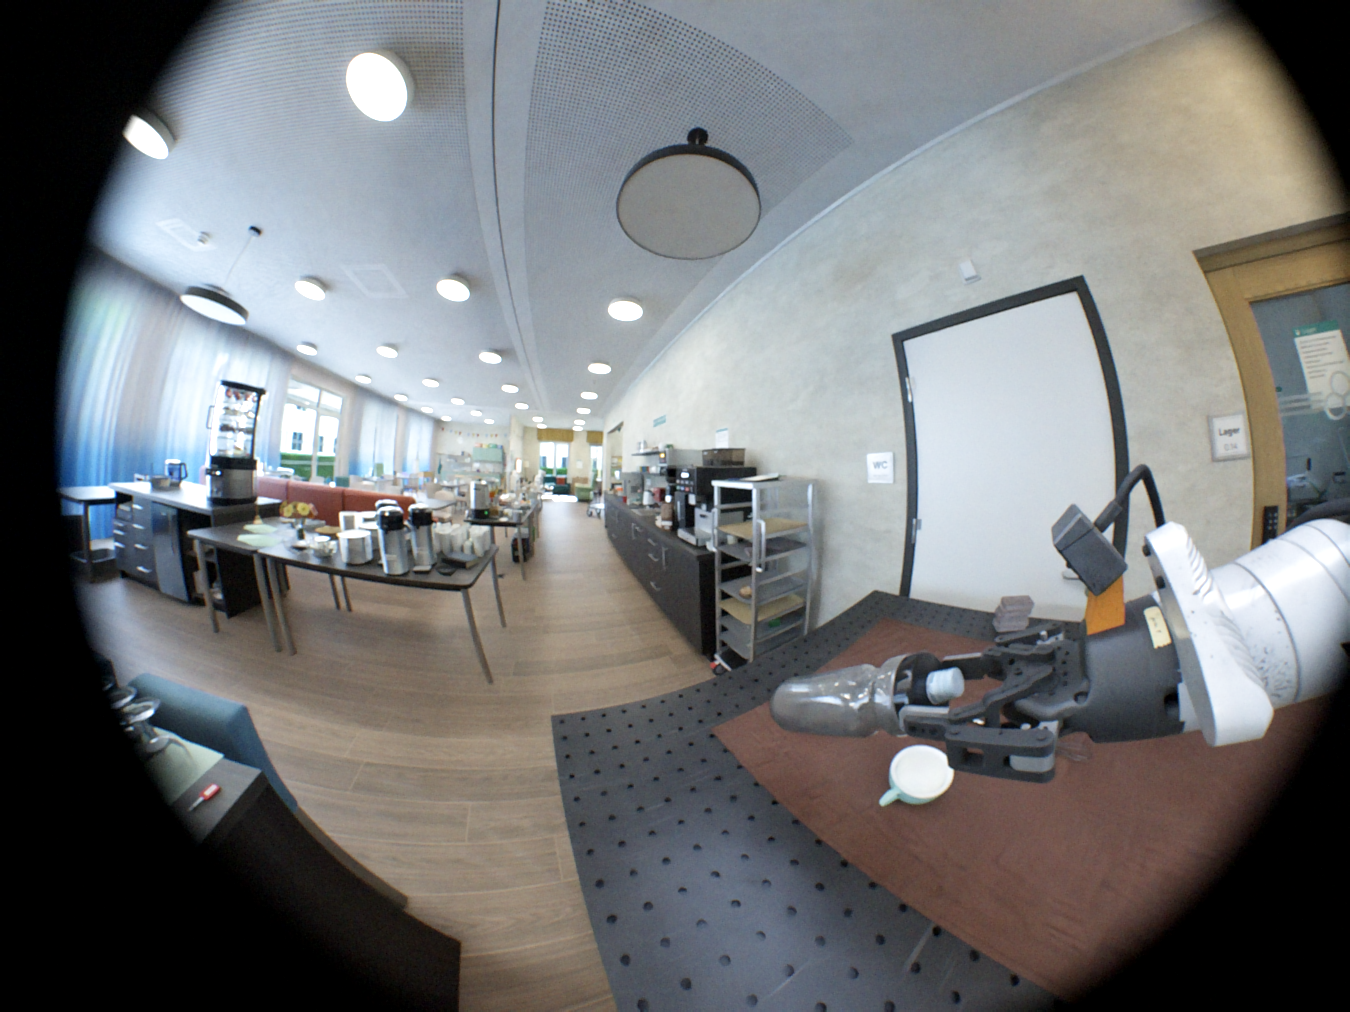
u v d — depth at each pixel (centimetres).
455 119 43.1
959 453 93.6
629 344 400.8
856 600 129.0
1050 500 55.9
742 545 162.8
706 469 189.4
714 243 109.9
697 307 308.3
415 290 160.7
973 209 72.4
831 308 159.5
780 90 70.0
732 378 254.6
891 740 27.1
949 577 88.4
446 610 139.0
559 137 84.2
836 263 153.7
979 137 52.8
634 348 416.7
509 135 69.8
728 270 240.2
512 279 205.3
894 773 17.1
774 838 12.3
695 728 38.2
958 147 65.3
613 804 16.7
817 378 169.8
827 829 12.3
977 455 86.2
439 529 130.7
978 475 85.0
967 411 91.0
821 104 74.8
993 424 80.3
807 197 146.8
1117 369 31.9
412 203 75.4
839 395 154.8
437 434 896.7
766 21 33.2
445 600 152.4
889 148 92.0
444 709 52.5
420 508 99.2
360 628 59.5
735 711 43.9
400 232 90.1
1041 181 37.9
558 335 344.4
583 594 250.4
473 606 163.4
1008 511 71.1
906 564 107.8
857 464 141.8
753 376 227.7
